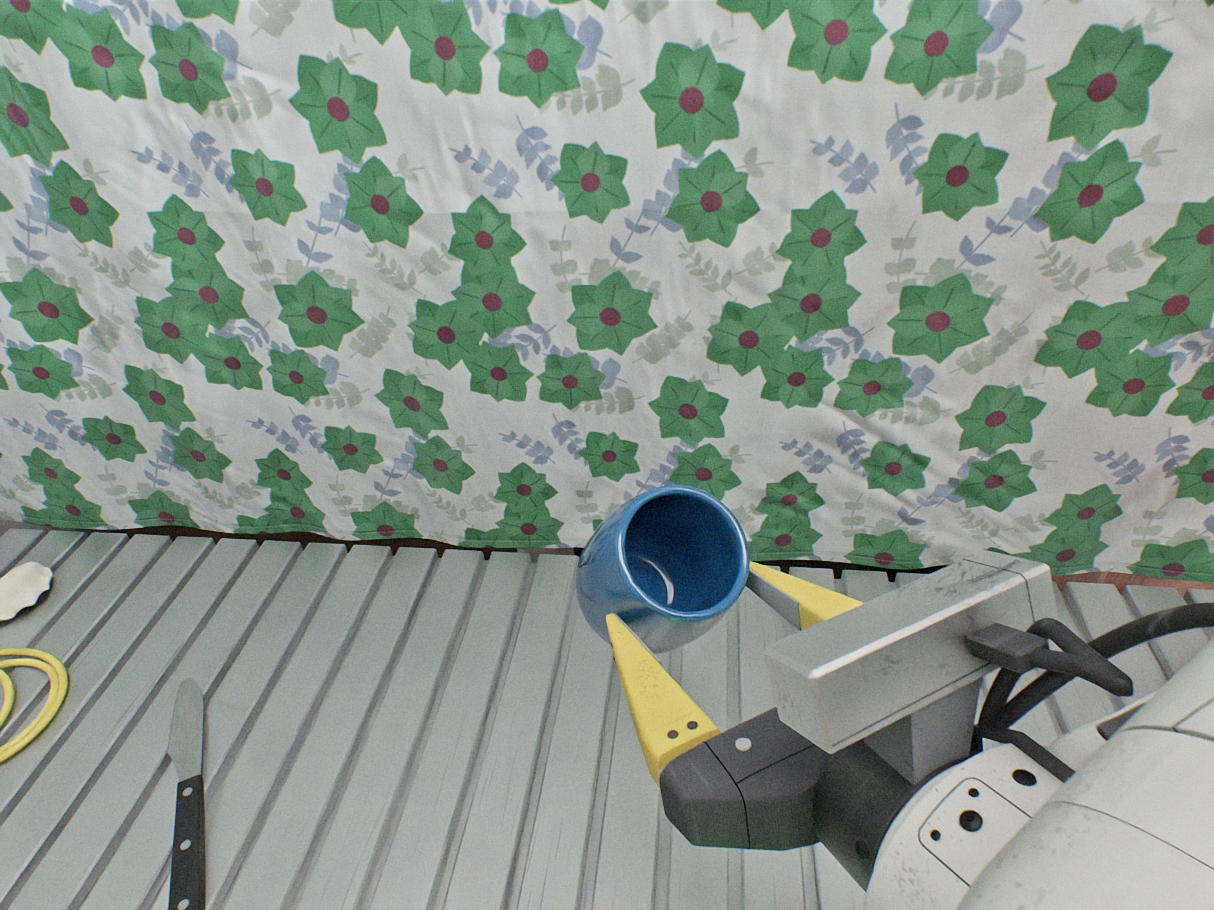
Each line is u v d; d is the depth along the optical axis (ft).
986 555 0.826
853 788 0.818
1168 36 1.368
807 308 1.748
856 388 1.869
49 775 1.824
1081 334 1.719
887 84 1.458
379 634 2.102
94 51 1.620
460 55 1.518
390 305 1.903
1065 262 1.626
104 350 2.105
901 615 0.741
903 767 0.783
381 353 2.002
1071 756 0.735
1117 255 1.606
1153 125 1.455
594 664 1.982
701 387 1.924
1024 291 1.665
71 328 2.072
